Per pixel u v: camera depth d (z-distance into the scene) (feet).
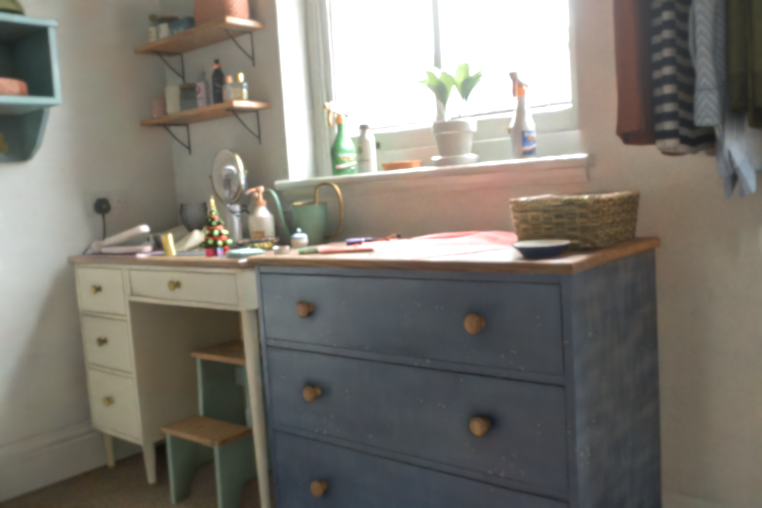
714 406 4.997
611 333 4.448
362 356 5.087
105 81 8.183
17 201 7.426
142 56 8.549
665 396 5.219
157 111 8.293
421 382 4.759
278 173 7.663
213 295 6.169
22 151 7.409
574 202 4.386
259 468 6.101
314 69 7.732
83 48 7.972
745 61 3.170
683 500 5.175
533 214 4.574
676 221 5.029
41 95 6.996
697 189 4.912
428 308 4.651
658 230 5.119
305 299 5.400
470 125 6.168
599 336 4.303
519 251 4.244
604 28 5.205
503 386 4.345
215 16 7.395
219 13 7.352
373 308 4.963
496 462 4.440
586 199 4.348
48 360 7.688
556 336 4.075
